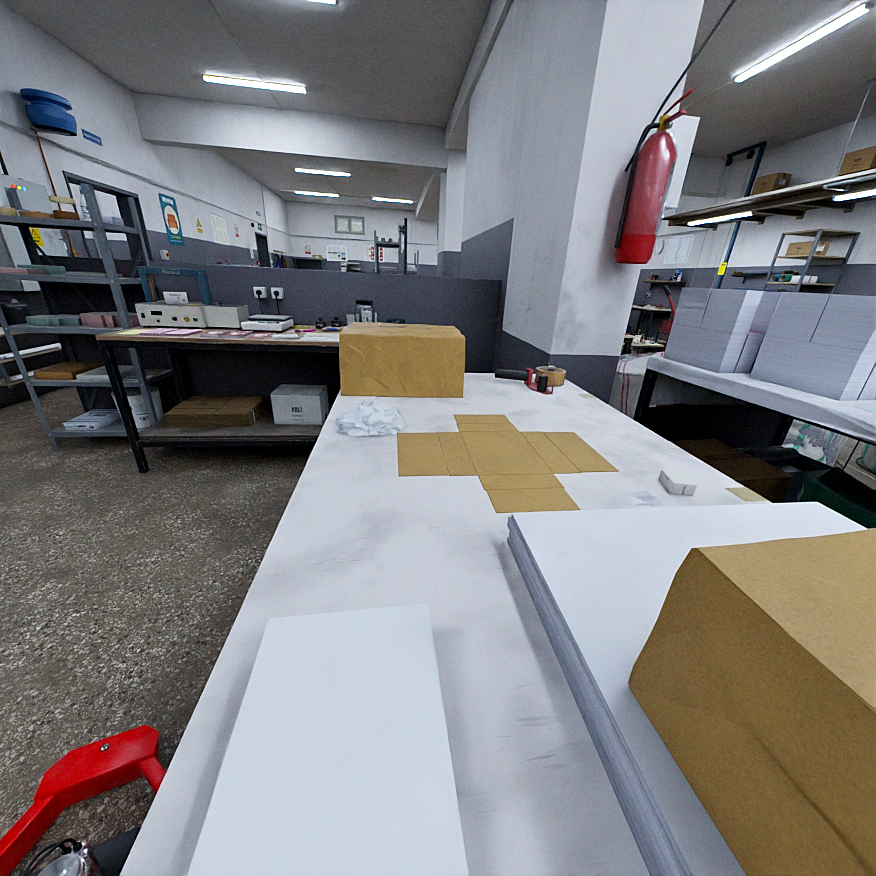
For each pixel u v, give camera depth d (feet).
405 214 41.327
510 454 2.610
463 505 2.005
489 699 1.084
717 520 1.705
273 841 0.682
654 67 5.175
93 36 12.215
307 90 14.920
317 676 0.964
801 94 13.387
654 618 1.179
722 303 4.719
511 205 8.739
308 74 13.854
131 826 2.905
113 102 15.011
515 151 8.428
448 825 0.714
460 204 19.376
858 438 3.349
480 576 1.531
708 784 0.737
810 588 0.675
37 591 4.893
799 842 0.575
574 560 1.409
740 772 0.666
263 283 8.855
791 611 0.629
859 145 14.969
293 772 0.777
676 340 5.429
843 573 0.719
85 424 8.422
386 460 2.445
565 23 5.978
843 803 0.524
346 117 17.386
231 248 25.950
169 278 8.560
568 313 6.408
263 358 9.541
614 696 0.948
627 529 1.607
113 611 4.673
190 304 7.799
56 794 2.854
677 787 0.781
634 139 5.493
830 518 1.768
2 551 5.520
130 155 15.966
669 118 4.978
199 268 8.560
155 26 11.522
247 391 9.822
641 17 4.938
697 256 22.946
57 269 7.799
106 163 14.417
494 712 1.052
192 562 5.508
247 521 6.460
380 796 0.749
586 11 5.336
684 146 5.703
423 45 11.742
